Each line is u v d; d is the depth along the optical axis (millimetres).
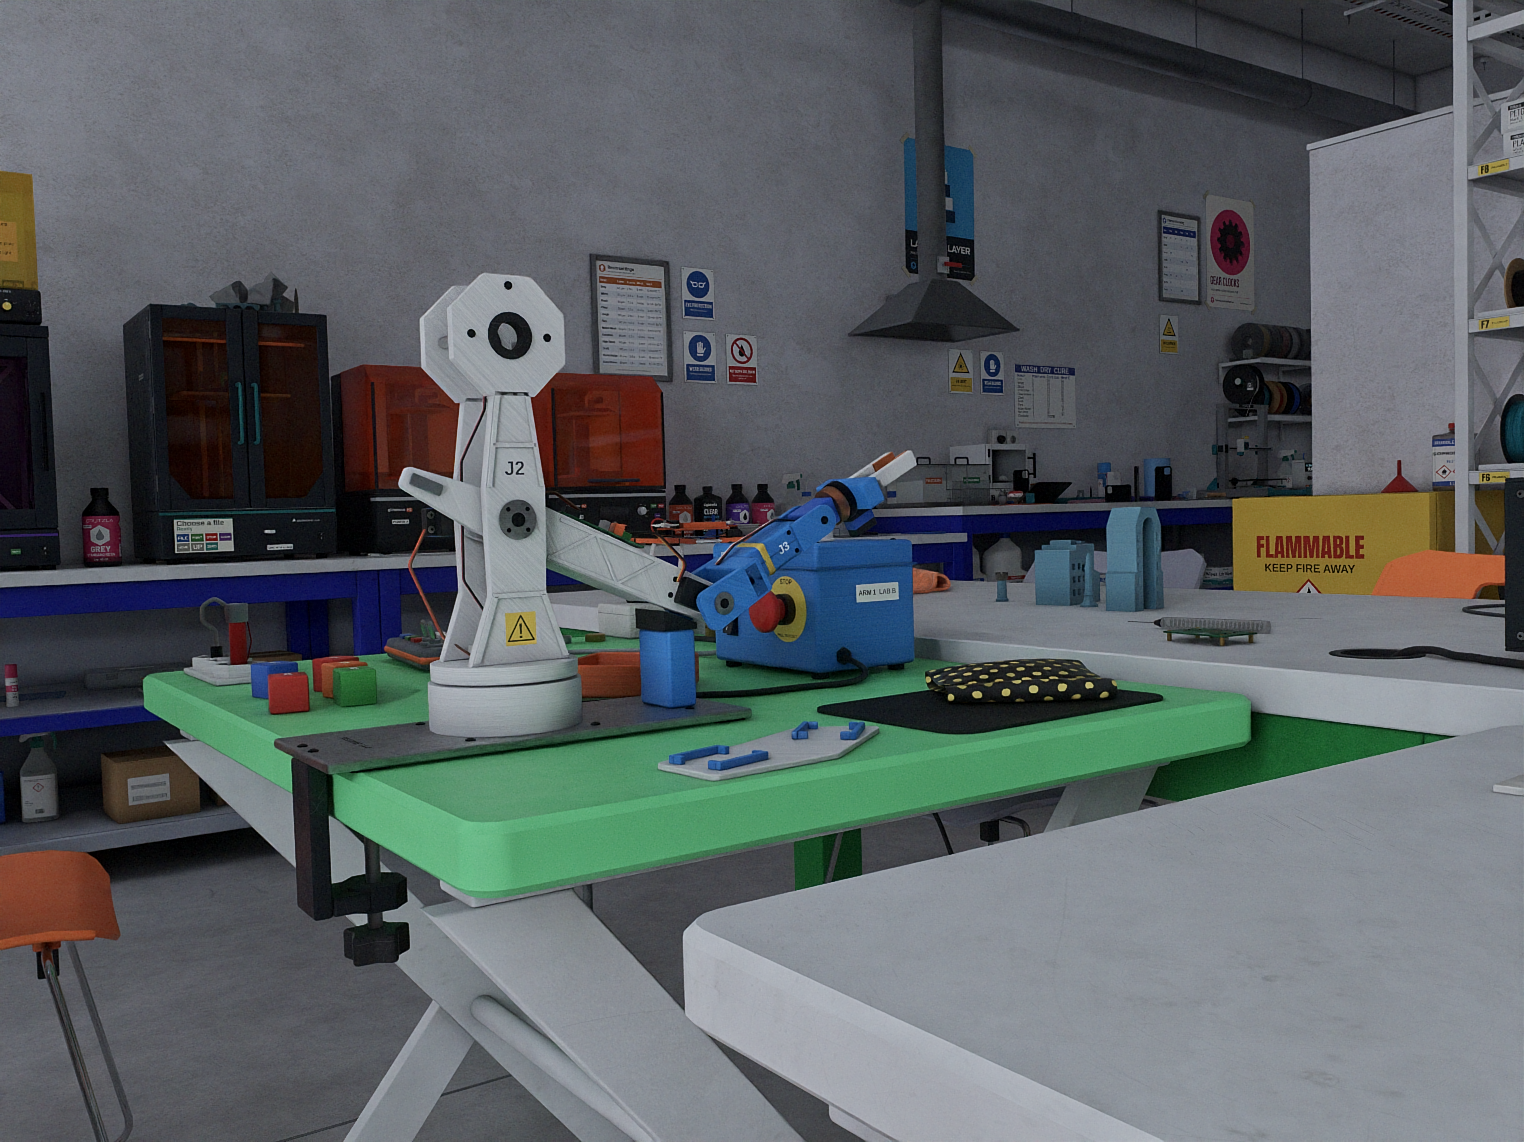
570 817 664
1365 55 7688
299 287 4270
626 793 704
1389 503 3509
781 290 5376
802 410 5450
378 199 4413
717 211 5189
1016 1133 335
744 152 5257
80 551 3920
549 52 4760
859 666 1156
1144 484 6504
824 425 5518
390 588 3662
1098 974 412
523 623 873
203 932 2885
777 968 428
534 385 874
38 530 3328
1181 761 1079
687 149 5104
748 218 5275
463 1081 2075
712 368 5187
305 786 809
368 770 789
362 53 4371
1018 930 457
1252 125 7166
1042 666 1009
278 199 4226
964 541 4903
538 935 727
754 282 5298
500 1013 1422
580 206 4845
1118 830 593
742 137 5250
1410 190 3889
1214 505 5887
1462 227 3351
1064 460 6364
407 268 4475
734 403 5255
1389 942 434
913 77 5760
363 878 853
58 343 3875
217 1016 2383
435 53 4515
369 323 4404
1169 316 6790
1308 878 509
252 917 2986
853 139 5575
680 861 705
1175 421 6841
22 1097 2063
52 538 3346
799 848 2626
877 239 5662
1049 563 1698
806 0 5418
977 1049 357
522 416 869
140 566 3447
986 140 6021
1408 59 7780
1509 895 481
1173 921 462
